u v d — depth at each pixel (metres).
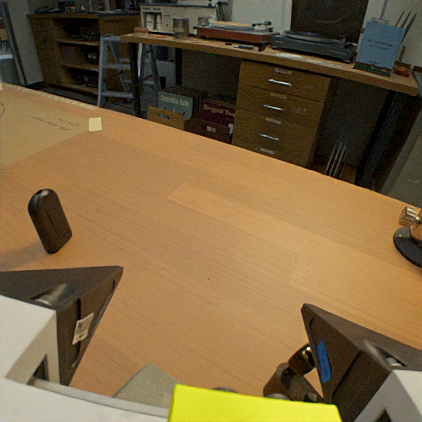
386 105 1.626
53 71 3.289
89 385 0.179
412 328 0.222
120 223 0.310
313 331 0.117
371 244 0.304
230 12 1.854
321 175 0.417
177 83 2.346
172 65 4.862
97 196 0.346
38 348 0.057
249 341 0.212
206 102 1.934
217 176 0.397
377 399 0.068
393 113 1.194
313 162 1.984
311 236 0.310
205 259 0.276
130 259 0.270
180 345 0.207
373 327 0.223
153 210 0.331
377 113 1.753
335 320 0.110
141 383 0.127
